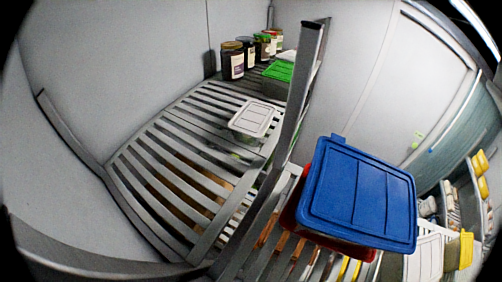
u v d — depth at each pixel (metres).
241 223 0.314
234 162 0.402
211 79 0.692
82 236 0.084
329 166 0.192
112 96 0.334
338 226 0.140
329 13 0.730
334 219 0.144
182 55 0.515
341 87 1.057
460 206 0.480
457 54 0.294
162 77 0.482
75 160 0.224
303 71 0.205
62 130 0.188
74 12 0.098
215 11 0.528
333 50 0.901
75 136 0.248
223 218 0.306
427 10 0.270
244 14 0.700
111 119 0.357
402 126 0.994
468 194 0.411
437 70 0.520
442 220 0.683
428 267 0.109
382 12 0.525
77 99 0.226
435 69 0.530
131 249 0.172
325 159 0.197
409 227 0.122
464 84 0.342
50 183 0.077
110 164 0.367
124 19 0.248
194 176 0.369
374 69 0.817
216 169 0.386
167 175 0.365
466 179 0.494
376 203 0.154
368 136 1.274
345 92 1.065
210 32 0.576
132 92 0.396
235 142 0.445
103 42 0.231
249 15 0.740
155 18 0.333
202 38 0.557
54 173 0.099
